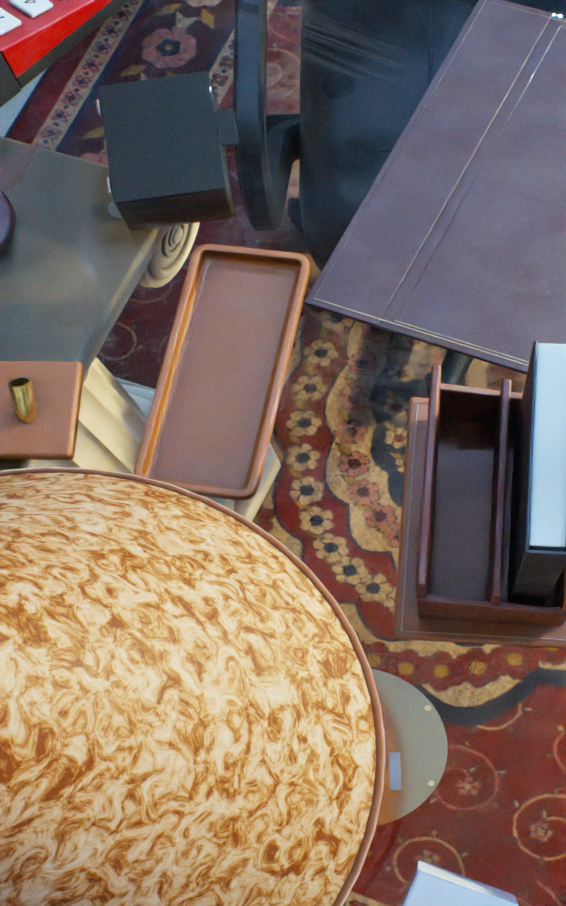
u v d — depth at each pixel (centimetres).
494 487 91.3
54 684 49.4
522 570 79.9
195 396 102.2
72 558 57.5
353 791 64.5
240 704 58.3
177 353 103.1
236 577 64.6
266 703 59.9
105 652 52.7
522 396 88.7
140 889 54.2
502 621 93.1
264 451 98.8
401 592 95.2
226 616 61.1
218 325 104.0
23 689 48.1
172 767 53.9
